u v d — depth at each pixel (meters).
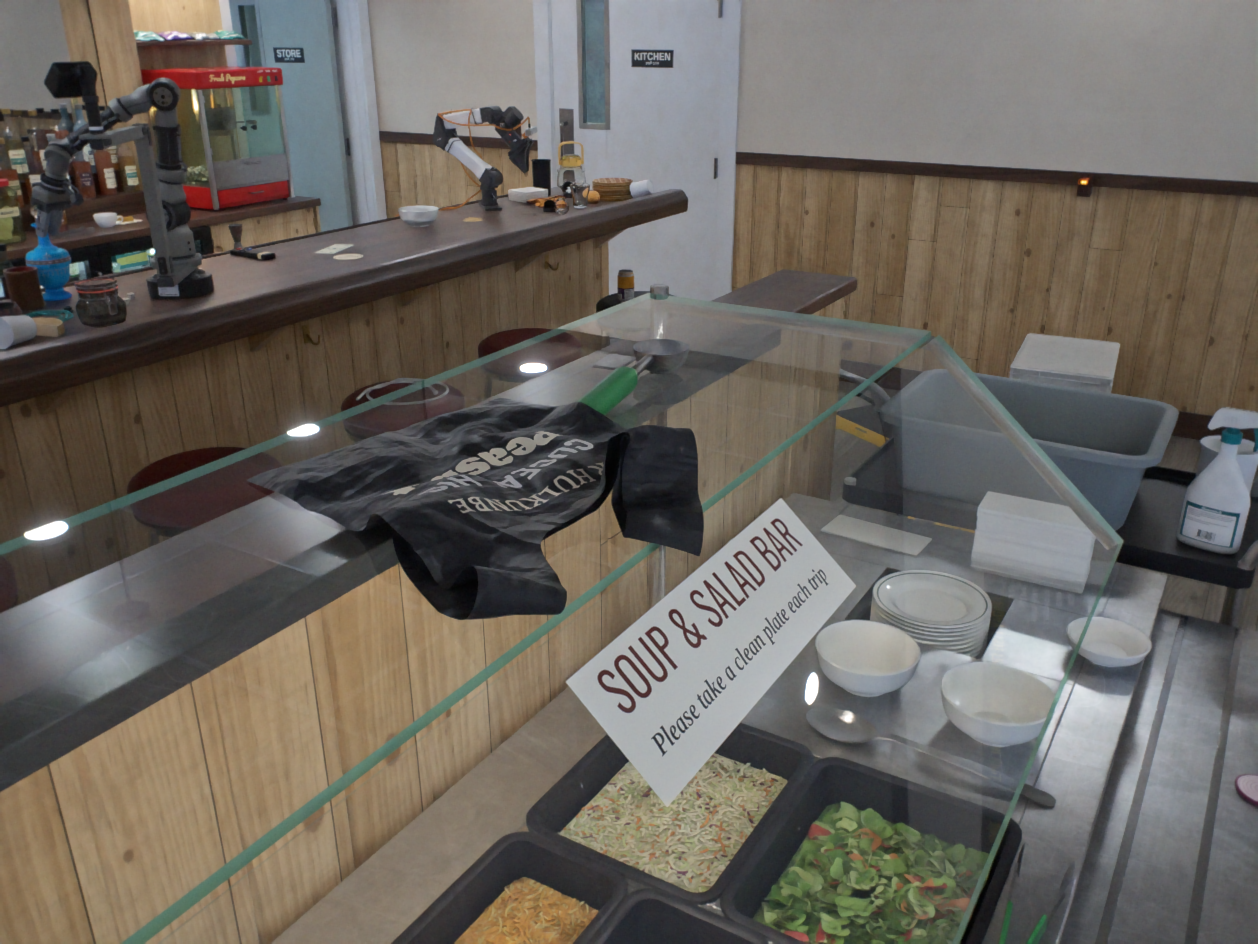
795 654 0.740
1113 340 4.943
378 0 6.489
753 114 5.488
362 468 0.823
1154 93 4.530
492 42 6.164
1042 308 5.061
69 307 2.758
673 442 0.813
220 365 3.214
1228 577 1.875
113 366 2.453
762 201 5.621
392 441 0.876
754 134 5.521
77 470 2.884
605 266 4.925
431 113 6.564
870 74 5.116
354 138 6.825
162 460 2.645
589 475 0.820
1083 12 4.568
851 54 5.131
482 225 3.979
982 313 5.217
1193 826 1.365
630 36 5.703
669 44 5.603
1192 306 4.725
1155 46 4.472
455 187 6.658
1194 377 4.816
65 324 2.655
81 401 2.854
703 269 5.941
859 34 5.081
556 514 0.751
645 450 0.804
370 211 6.962
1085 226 4.844
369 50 6.613
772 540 0.802
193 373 3.138
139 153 2.613
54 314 2.732
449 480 0.777
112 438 2.955
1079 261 4.906
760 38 5.337
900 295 5.405
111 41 5.070
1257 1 4.242
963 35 4.845
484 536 0.707
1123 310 4.878
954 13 4.834
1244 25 4.289
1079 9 4.572
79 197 2.760
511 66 6.151
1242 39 4.308
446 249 3.389
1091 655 1.581
